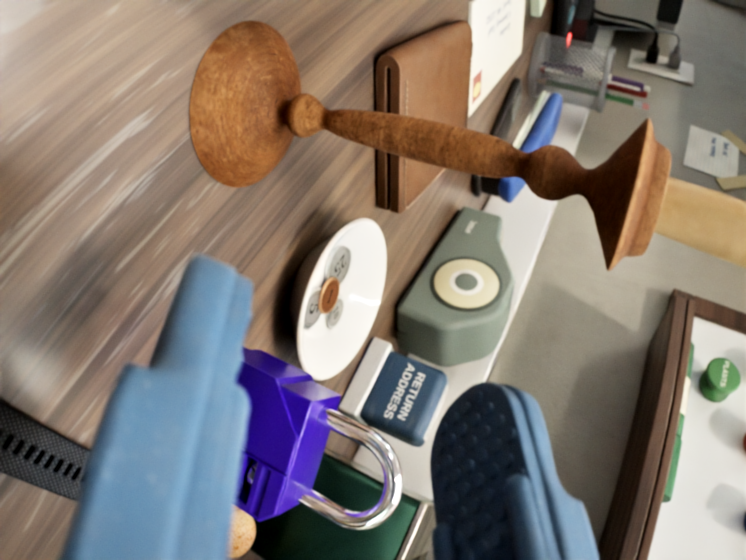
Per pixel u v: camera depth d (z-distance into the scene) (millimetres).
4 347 110
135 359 156
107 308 140
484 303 360
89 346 137
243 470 167
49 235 115
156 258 153
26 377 118
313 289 236
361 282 277
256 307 213
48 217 113
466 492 92
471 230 421
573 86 560
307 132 160
